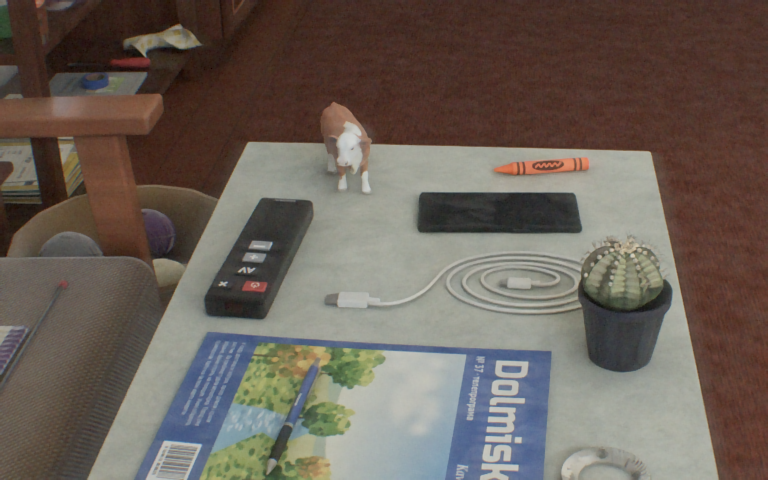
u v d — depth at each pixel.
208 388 0.907
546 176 1.250
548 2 3.320
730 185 2.321
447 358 0.949
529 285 1.048
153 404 0.893
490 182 1.235
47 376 1.061
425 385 0.917
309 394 0.896
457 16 3.198
